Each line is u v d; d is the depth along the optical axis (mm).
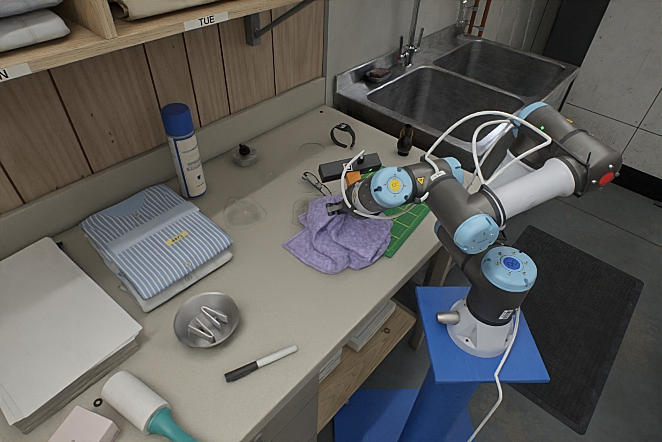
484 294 719
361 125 1369
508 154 712
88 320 731
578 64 3227
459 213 591
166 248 837
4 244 865
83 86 858
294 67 1301
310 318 811
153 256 820
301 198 1079
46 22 501
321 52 1362
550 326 1844
